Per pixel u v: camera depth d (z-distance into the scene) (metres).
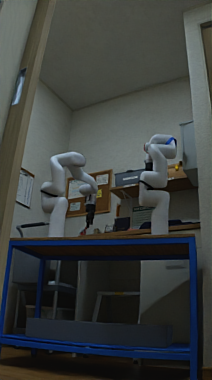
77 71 2.987
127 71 2.962
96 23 2.443
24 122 0.925
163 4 2.241
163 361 1.786
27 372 1.374
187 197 2.553
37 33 1.066
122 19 2.396
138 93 3.196
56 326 1.544
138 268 2.527
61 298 2.806
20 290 2.378
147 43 2.620
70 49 2.721
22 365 1.547
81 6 2.292
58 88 3.233
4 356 1.791
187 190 2.574
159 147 1.840
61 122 3.350
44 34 1.066
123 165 2.974
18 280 2.228
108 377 1.399
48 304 2.782
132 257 1.906
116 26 2.465
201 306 1.751
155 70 2.927
